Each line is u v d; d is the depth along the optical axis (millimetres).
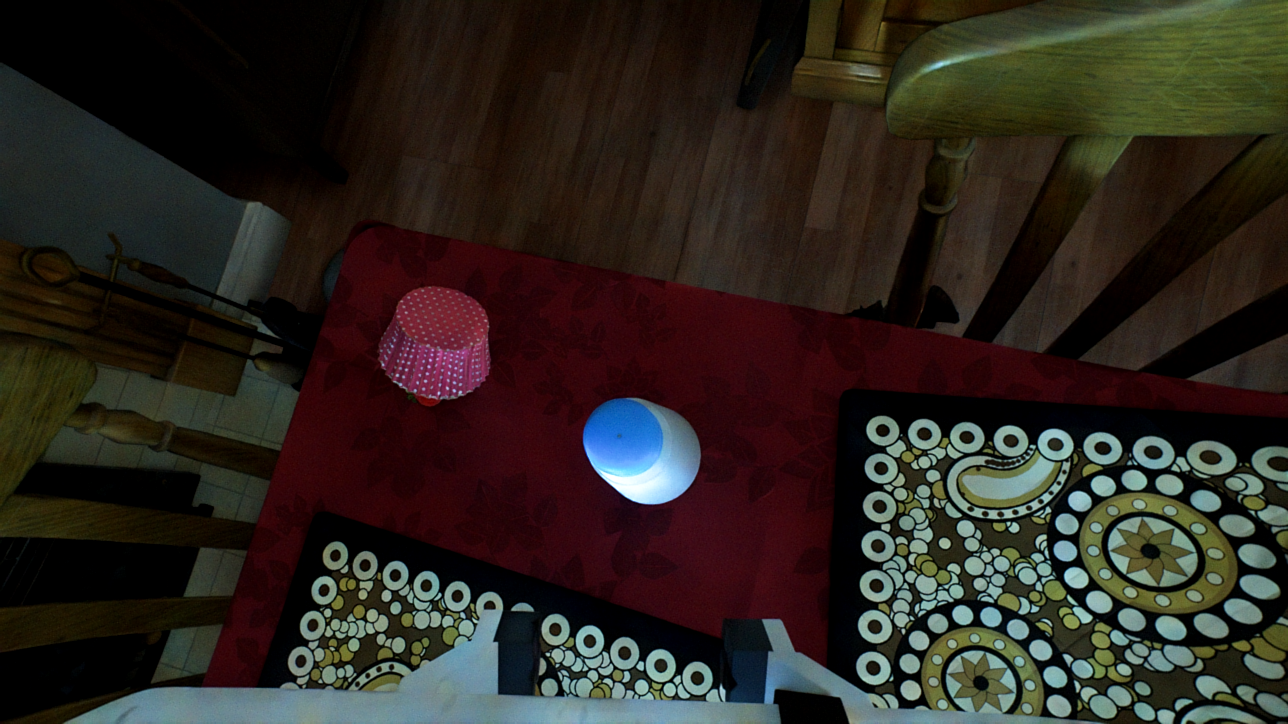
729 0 1329
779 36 1064
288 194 1434
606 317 475
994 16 380
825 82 1210
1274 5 350
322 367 508
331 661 464
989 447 414
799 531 428
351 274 517
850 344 442
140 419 568
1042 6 372
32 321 976
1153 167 1139
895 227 1197
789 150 1255
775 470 437
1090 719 382
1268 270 1088
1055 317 1125
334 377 505
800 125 1260
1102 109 404
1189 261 487
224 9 1056
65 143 1012
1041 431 410
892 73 420
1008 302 578
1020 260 530
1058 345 611
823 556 423
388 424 491
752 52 1284
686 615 432
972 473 413
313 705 130
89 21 974
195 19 977
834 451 433
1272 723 373
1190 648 381
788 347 449
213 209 1253
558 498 459
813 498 430
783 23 1035
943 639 400
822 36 1121
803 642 417
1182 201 1123
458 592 457
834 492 429
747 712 132
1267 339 521
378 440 490
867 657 406
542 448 467
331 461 494
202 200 1228
